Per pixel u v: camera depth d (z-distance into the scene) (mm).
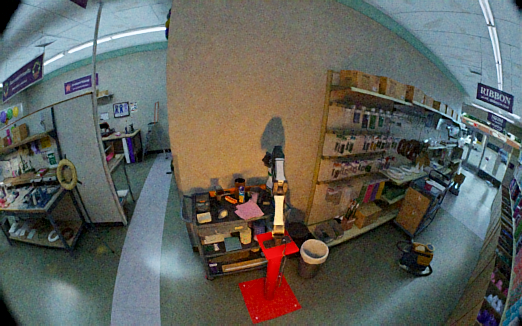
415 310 1218
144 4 1473
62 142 1409
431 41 1741
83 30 1367
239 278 1832
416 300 1336
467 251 1738
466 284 1199
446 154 3030
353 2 1419
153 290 1472
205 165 1703
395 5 1260
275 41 1427
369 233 2532
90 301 1001
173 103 1372
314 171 2181
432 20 1151
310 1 1319
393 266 1897
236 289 1696
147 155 4758
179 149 1552
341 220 2465
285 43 1462
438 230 2394
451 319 803
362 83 1517
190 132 1528
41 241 1117
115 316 1009
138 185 3315
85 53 2479
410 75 2157
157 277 1640
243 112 1623
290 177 2106
